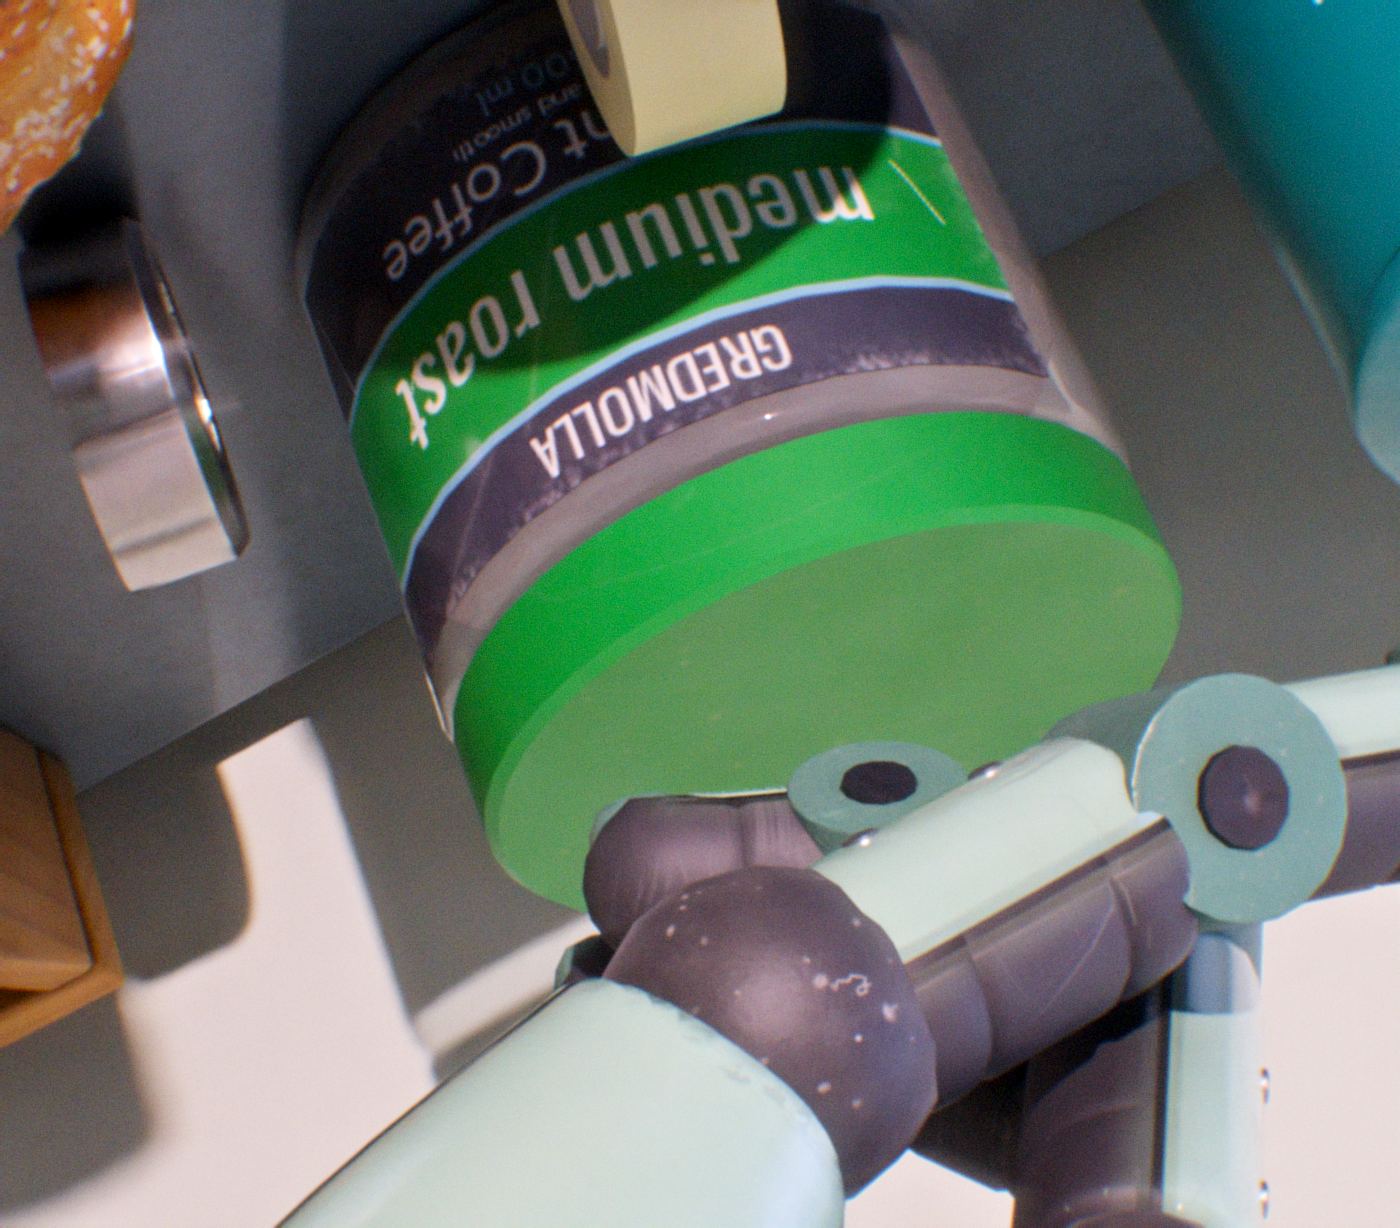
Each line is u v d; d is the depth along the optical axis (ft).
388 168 1.576
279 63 1.567
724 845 0.754
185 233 1.647
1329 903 1.781
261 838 2.061
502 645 1.487
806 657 1.491
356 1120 1.970
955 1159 0.776
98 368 1.522
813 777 0.768
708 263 1.487
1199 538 1.881
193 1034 2.034
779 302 1.477
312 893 2.034
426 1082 1.960
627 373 1.472
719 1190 0.577
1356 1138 1.733
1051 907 0.626
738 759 1.549
